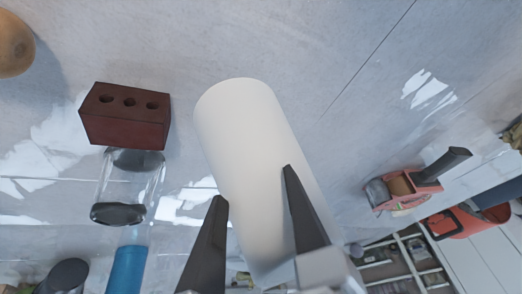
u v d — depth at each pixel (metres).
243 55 0.243
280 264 0.110
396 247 2.365
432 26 0.249
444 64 0.293
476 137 0.449
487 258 1.964
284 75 0.270
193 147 0.348
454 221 1.095
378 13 0.229
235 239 0.728
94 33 0.205
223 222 0.129
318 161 0.432
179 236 0.634
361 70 0.278
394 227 0.894
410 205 0.550
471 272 1.970
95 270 0.768
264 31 0.226
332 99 0.310
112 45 0.216
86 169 0.351
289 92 0.291
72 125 0.282
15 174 0.337
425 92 0.328
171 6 0.198
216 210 0.130
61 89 0.243
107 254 0.663
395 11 0.229
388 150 0.438
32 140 0.291
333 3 0.215
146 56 0.229
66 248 0.583
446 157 0.426
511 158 0.551
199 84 0.263
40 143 0.297
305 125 0.344
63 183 0.370
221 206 0.135
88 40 0.209
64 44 0.209
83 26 0.200
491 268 1.922
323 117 0.335
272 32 0.228
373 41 0.251
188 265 0.106
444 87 0.326
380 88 0.309
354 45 0.253
